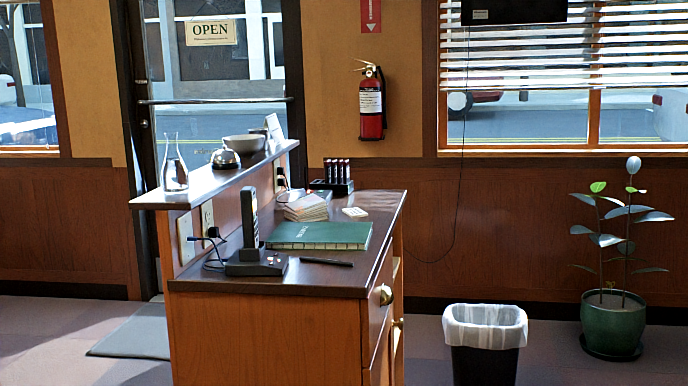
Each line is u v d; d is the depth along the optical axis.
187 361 1.496
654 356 2.863
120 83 3.425
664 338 3.030
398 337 2.252
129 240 3.632
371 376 1.435
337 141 3.276
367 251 1.594
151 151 3.577
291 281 1.406
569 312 3.242
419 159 3.212
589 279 3.191
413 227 3.302
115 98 3.454
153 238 3.696
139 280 3.673
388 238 1.737
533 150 3.137
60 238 3.714
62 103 3.516
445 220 3.262
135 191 3.551
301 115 3.277
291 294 1.395
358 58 3.163
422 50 3.093
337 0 3.120
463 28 3.042
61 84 3.491
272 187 2.163
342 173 2.228
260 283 1.404
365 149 3.258
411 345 3.047
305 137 3.299
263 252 1.496
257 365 1.464
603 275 3.173
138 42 3.449
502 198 3.183
